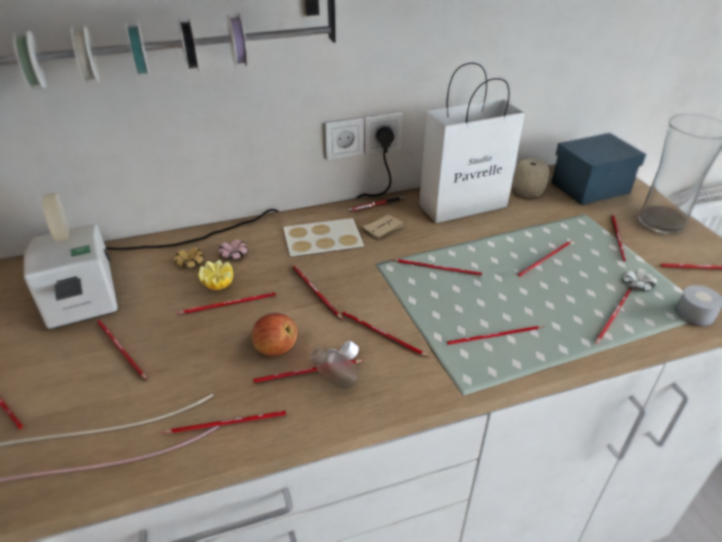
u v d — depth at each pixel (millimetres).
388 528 1023
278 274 1112
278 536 922
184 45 871
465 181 1211
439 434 890
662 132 1511
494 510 1116
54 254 959
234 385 899
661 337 983
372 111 1213
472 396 884
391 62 1161
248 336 982
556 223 1250
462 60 1208
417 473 940
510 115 1154
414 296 1063
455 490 1017
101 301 997
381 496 948
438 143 1152
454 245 1186
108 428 832
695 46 1377
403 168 1324
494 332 991
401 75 1185
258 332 909
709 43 1385
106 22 962
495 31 1192
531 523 1211
